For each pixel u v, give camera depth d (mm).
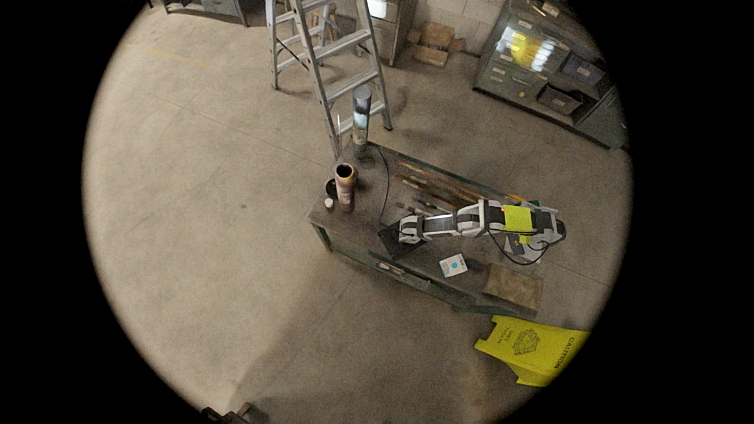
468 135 2160
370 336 1477
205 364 1364
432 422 1250
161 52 2695
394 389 1343
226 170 1972
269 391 1320
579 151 2121
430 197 1029
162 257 1650
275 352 1422
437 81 2453
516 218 616
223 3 2613
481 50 2562
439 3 2337
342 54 2612
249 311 1523
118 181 1912
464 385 1344
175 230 1742
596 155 2108
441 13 2417
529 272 894
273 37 1677
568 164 2052
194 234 1734
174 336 1424
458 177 1052
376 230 964
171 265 1629
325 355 1424
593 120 1935
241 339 1446
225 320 1491
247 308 1530
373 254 1007
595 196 1914
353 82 1685
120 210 1795
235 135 2126
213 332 1455
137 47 2796
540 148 2120
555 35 1564
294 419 1254
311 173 1970
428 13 2477
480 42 2491
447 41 2507
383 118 2091
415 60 2589
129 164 1989
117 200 1833
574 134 2210
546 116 2243
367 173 1074
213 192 1885
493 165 2029
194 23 2954
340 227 967
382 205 1010
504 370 1372
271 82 2338
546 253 926
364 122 871
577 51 1839
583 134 2176
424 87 2410
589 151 2126
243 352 1413
